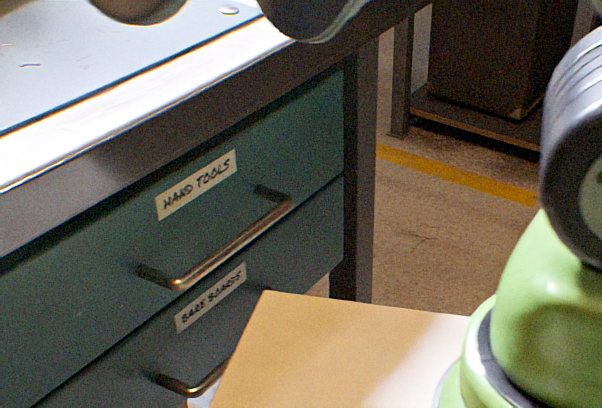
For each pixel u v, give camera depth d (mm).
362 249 1002
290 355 632
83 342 610
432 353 645
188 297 701
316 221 849
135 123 527
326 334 653
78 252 576
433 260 1993
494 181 2296
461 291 1907
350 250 994
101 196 520
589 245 317
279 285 826
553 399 359
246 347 635
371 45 859
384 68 2809
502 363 375
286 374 616
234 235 729
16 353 560
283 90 651
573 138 292
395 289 1896
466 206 2189
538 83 2404
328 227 876
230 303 760
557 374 351
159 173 632
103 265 601
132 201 605
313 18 323
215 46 622
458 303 1873
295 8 324
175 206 646
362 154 920
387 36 3016
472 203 2202
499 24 2241
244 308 784
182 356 722
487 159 2389
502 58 2287
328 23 322
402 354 641
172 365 714
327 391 605
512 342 363
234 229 726
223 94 589
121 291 626
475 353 390
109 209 591
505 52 2274
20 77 551
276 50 629
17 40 592
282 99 741
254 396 596
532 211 2192
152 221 630
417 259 1991
